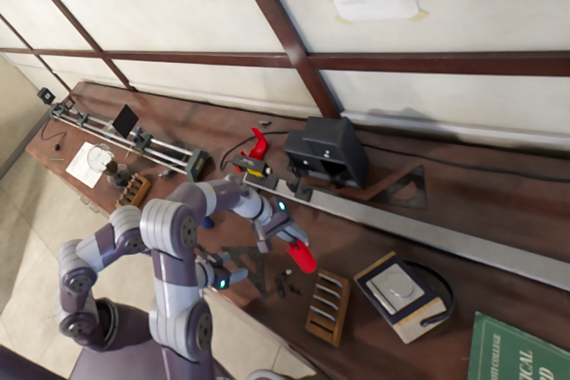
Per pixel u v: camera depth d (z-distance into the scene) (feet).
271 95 4.159
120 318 2.582
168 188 4.422
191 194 2.019
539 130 2.228
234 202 2.280
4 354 1.590
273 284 2.814
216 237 3.495
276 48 3.536
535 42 1.909
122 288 6.292
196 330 1.588
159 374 2.096
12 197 11.211
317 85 3.400
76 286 2.307
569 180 2.024
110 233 2.423
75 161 6.200
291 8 3.054
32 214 9.843
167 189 4.419
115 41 5.983
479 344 1.756
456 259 2.152
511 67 2.044
